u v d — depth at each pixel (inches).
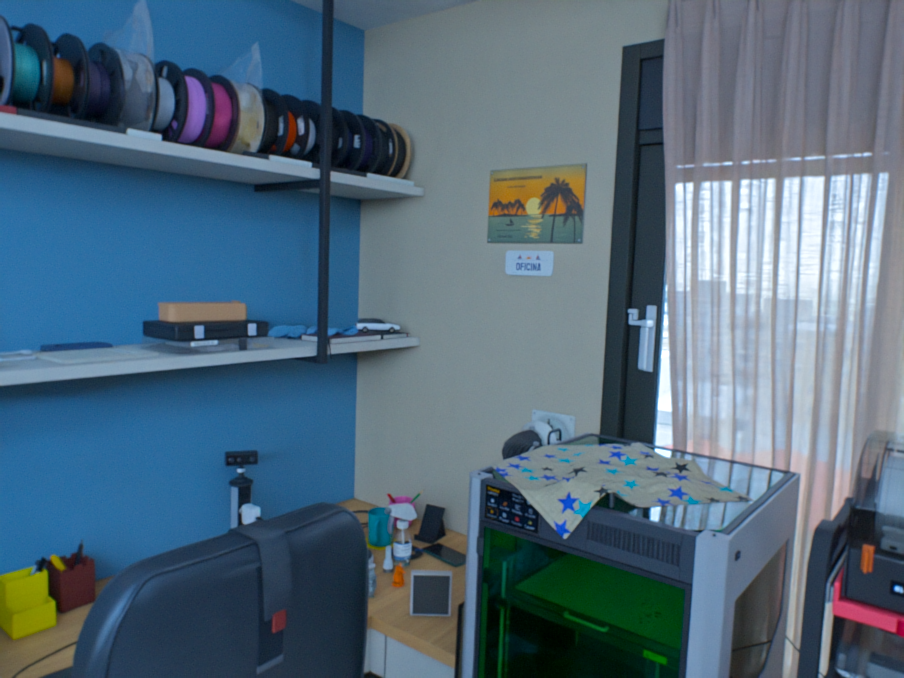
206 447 78.50
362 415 95.94
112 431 69.84
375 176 79.83
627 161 69.31
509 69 77.85
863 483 54.86
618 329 70.95
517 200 77.98
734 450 61.34
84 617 62.64
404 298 89.78
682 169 63.11
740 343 60.30
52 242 63.82
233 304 70.78
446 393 86.30
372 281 93.23
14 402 62.55
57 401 65.44
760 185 60.05
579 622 49.06
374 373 94.00
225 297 78.64
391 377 92.05
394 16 85.89
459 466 85.68
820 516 57.03
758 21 58.51
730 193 62.75
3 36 50.95
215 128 65.48
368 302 93.93
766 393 62.12
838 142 54.50
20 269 61.94
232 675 29.16
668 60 62.61
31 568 62.25
